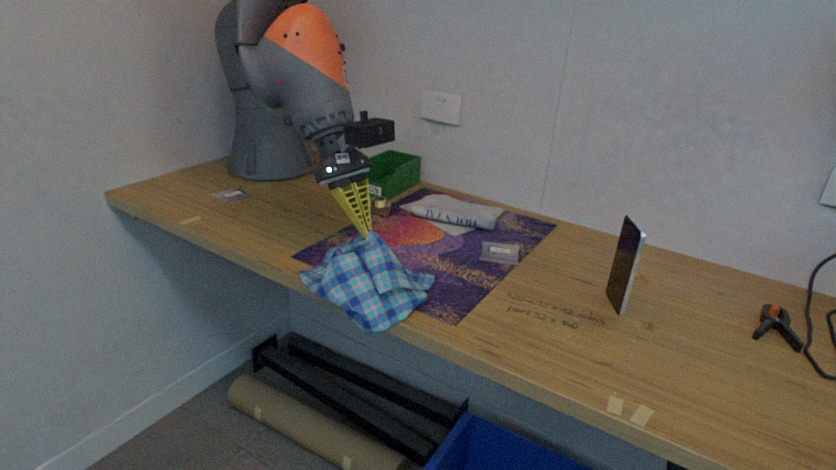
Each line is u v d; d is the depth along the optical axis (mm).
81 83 1125
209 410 1613
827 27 835
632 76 1028
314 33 787
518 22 1113
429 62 1267
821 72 861
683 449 627
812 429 660
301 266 968
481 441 1407
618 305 871
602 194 1148
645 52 999
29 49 1023
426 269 980
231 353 1750
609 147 1103
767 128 933
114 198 1216
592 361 764
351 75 1412
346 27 1364
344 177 855
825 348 819
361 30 1342
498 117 1219
